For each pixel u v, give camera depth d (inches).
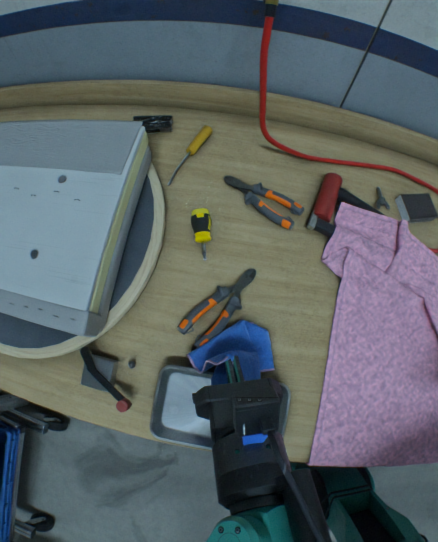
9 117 27.79
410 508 40.66
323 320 21.21
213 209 23.77
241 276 21.77
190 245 22.92
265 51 13.57
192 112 26.86
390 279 20.60
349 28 15.92
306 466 27.72
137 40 20.33
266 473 9.48
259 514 8.20
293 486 7.23
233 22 17.75
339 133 25.85
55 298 16.07
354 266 21.63
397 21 14.05
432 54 15.30
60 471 44.20
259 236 23.10
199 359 19.06
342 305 21.32
